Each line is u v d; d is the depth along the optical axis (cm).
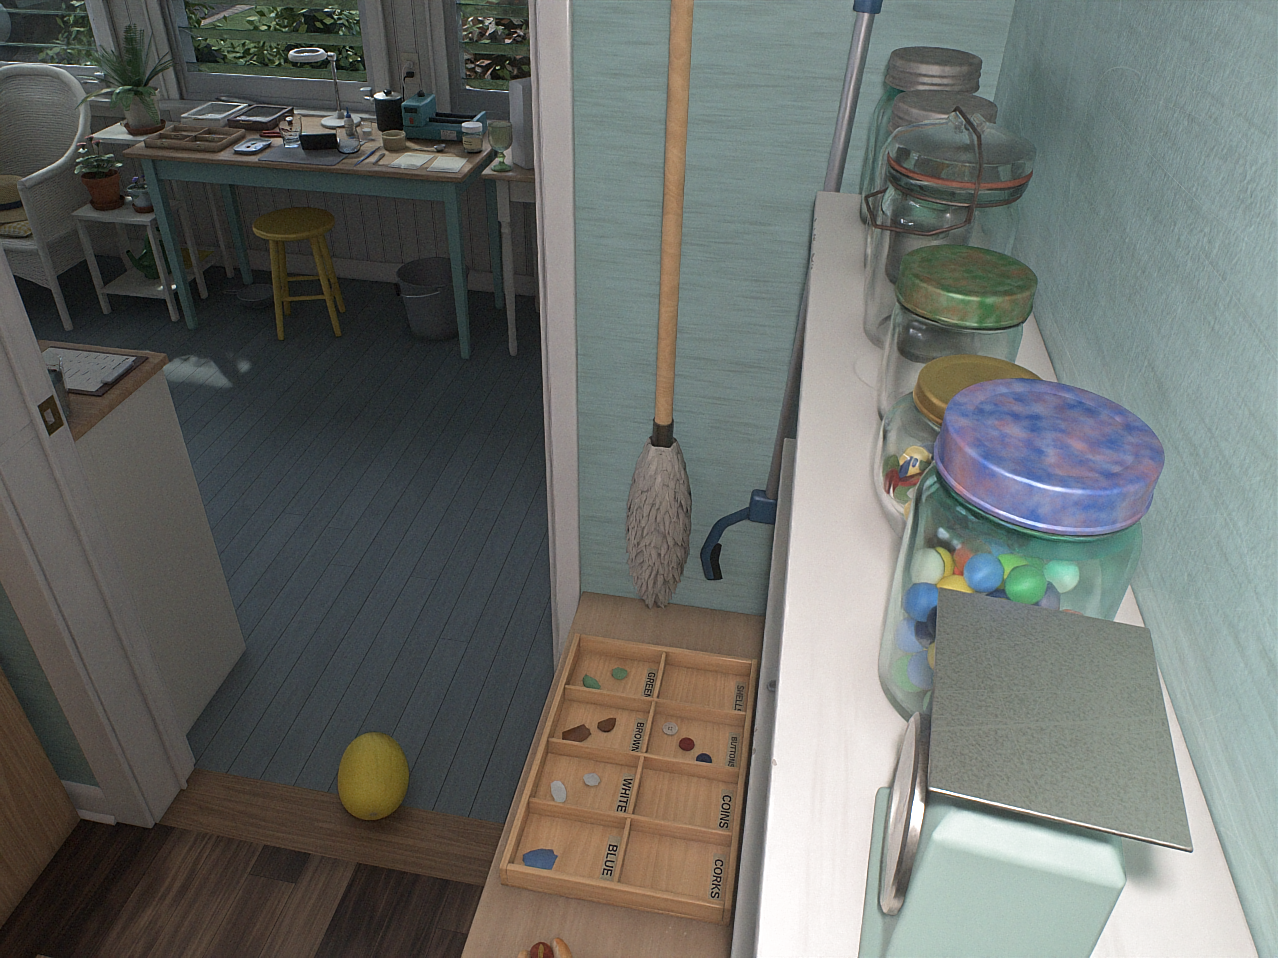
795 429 121.5
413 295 376.1
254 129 370.1
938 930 27.5
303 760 220.7
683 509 123.9
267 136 363.4
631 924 101.1
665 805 112.6
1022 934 26.6
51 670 178.1
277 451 322.6
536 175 125.1
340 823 207.5
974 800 23.5
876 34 94.1
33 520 160.0
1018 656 27.4
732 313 114.0
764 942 31.2
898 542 48.2
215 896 192.9
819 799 35.7
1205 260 42.1
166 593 211.5
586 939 99.7
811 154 101.9
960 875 26.0
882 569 46.5
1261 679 33.3
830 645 42.3
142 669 194.6
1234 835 33.8
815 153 101.7
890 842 32.6
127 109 378.7
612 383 122.5
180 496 212.4
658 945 99.3
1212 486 38.9
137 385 191.8
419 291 373.8
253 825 206.5
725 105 100.6
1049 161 71.0
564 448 127.6
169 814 208.1
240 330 393.3
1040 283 69.6
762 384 118.7
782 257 109.0
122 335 387.9
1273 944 30.5
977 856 25.5
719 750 119.2
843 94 93.5
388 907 192.1
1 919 185.7
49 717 190.3
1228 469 37.7
